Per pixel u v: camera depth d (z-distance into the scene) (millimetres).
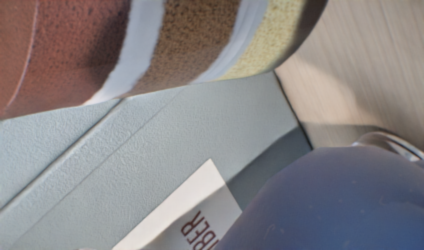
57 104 256
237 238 102
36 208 408
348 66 390
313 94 438
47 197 408
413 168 101
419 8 317
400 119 388
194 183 453
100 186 425
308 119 465
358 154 101
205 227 469
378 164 99
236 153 460
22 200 402
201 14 249
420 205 97
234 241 103
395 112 387
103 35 239
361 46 369
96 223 433
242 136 458
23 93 243
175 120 432
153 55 252
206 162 452
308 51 409
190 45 255
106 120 408
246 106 451
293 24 269
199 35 253
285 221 97
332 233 95
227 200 470
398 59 353
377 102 393
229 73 279
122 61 248
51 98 251
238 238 102
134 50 247
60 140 404
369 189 97
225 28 257
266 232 98
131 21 240
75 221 426
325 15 373
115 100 410
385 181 98
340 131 445
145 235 451
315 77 423
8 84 244
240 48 267
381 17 341
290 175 100
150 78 261
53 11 229
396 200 96
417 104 367
